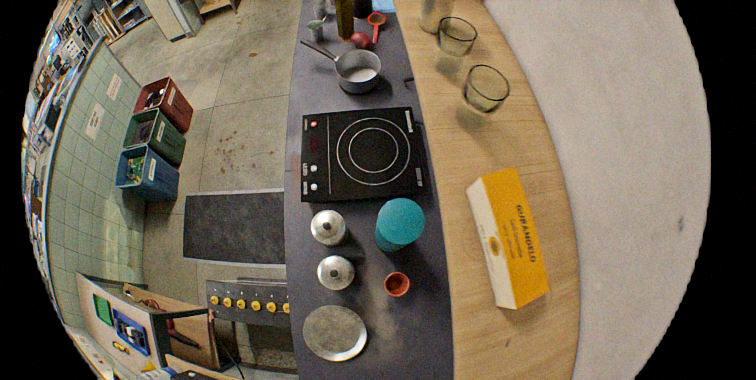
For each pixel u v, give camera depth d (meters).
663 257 0.097
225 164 1.731
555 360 0.208
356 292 0.669
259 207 1.609
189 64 2.183
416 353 0.588
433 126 0.356
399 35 1.048
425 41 0.424
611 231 0.208
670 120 0.101
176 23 2.146
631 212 0.173
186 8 2.064
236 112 1.905
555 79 0.318
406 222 0.481
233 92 1.988
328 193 0.717
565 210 0.302
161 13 1.919
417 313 0.640
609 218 0.216
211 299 0.958
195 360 0.914
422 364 0.572
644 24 0.104
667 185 0.111
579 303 0.242
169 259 1.433
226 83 2.033
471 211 0.309
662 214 0.115
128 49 2.543
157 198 1.511
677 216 0.086
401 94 0.920
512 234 0.245
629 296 0.141
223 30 2.364
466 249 0.291
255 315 0.959
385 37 1.042
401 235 0.472
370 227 0.742
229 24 2.402
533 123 0.360
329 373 0.563
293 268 0.694
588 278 0.239
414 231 0.474
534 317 0.246
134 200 1.451
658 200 0.125
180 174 1.701
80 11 1.462
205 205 1.607
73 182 0.755
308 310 0.646
